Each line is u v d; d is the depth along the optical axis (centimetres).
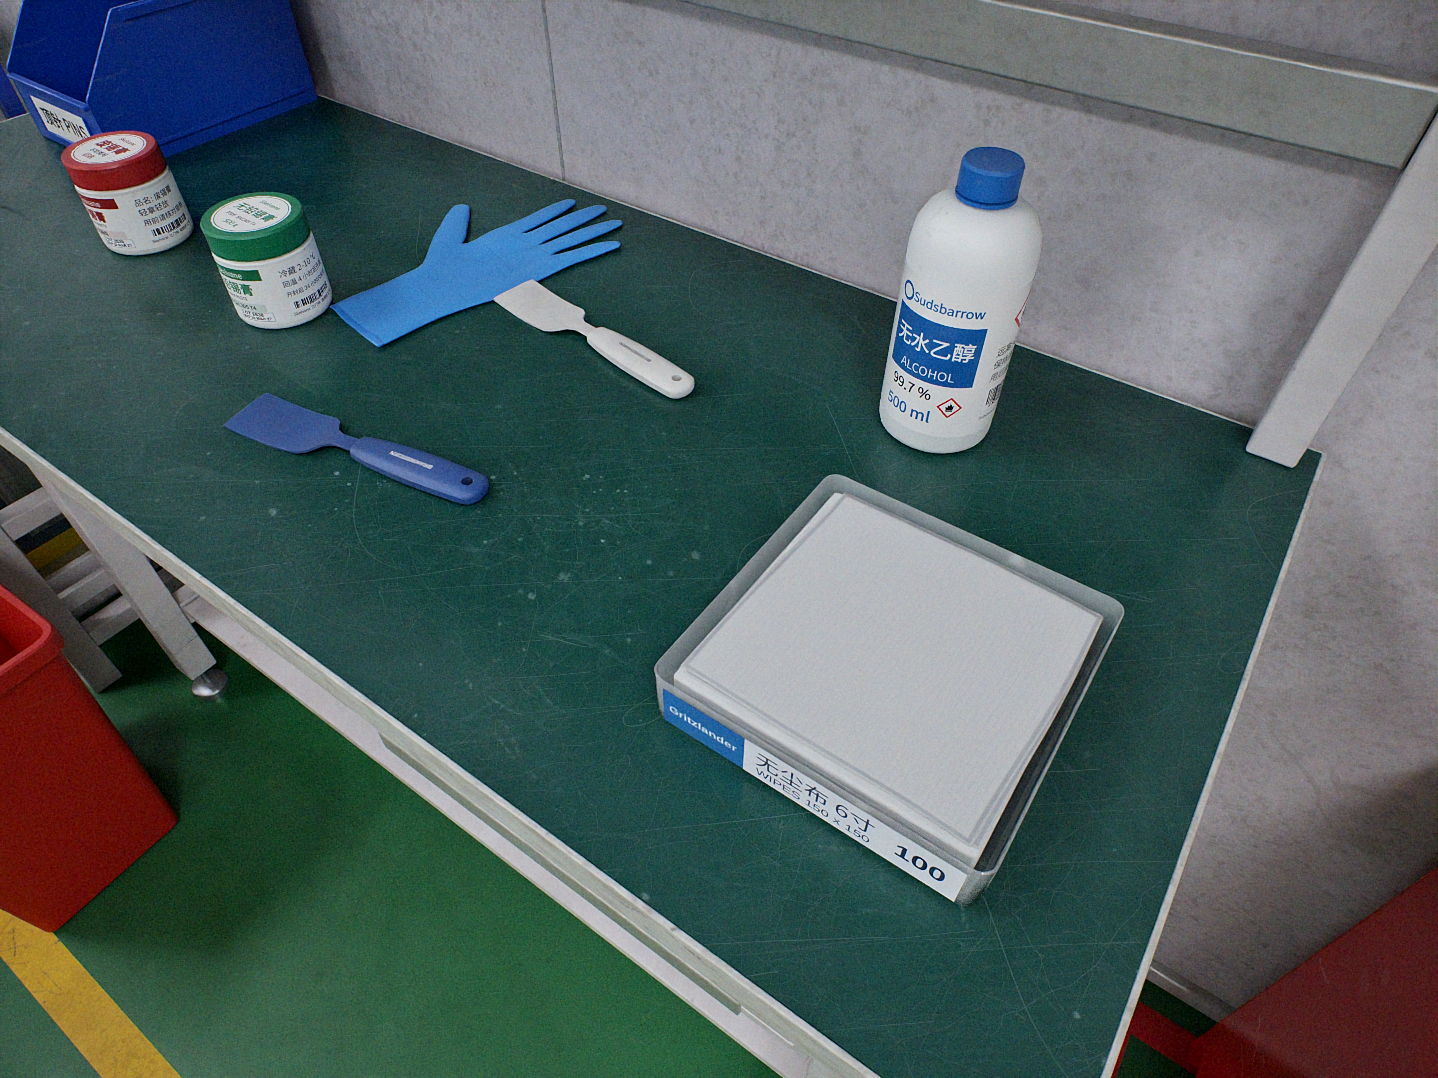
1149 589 49.4
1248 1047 84.8
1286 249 53.7
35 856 100.7
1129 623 47.7
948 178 63.3
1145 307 60.7
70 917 109.2
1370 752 71.4
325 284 66.9
